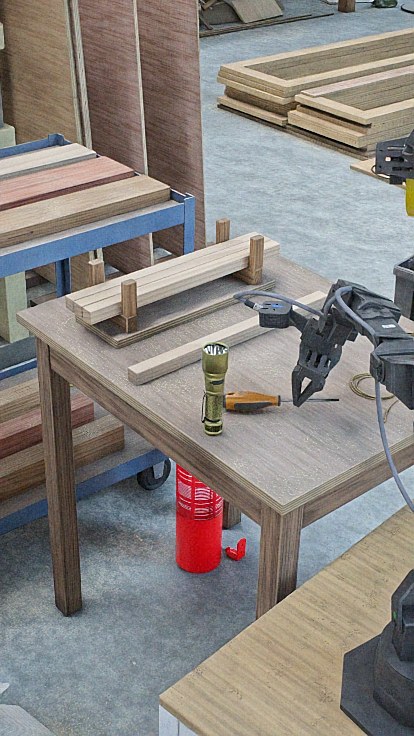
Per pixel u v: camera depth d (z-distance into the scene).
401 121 4.998
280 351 1.842
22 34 3.158
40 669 2.170
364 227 4.227
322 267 3.891
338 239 4.118
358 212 4.364
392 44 6.159
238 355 1.828
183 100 3.458
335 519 2.615
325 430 1.638
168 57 3.433
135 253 3.593
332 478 1.535
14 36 3.200
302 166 4.833
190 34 3.301
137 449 2.598
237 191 4.542
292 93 5.201
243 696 1.328
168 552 2.494
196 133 3.470
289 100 5.198
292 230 4.185
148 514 2.616
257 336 1.886
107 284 1.886
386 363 1.250
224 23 7.320
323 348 1.602
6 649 2.216
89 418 2.664
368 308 1.460
